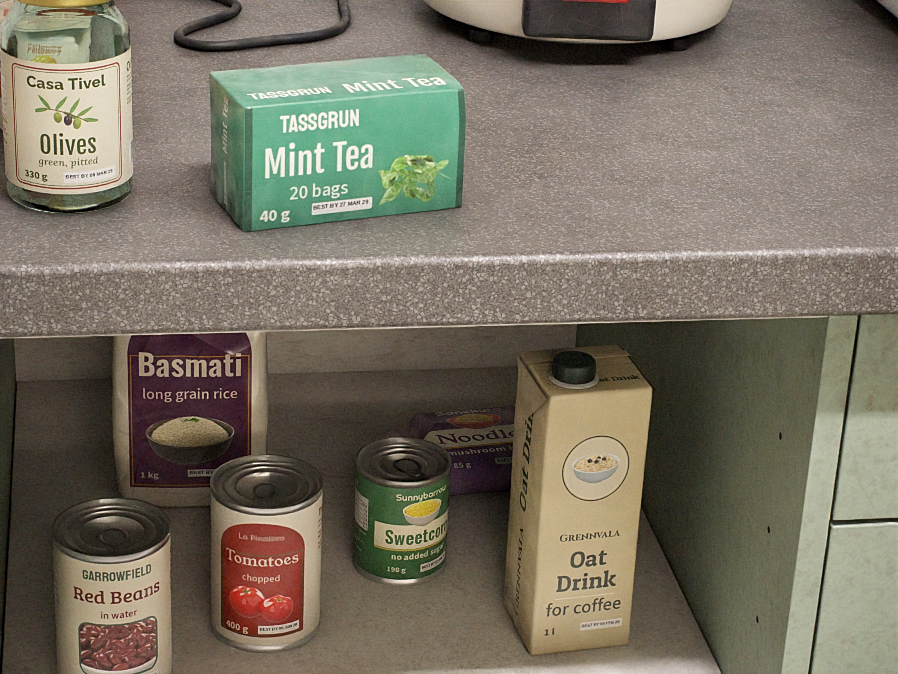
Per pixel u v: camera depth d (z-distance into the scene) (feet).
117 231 3.559
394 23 4.717
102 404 5.555
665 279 3.605
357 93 3.577
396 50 4.539
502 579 4.858
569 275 3.573
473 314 3.575
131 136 3.653
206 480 5.044
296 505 4.413
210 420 4.970
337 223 3.636
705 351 4.626
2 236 3.517
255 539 4.425
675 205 3.787
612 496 4.450
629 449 4.412
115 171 3.618
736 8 4.952
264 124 3.512
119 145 3.609
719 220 3.731
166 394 4.930
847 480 3.996
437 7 4.640
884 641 4.170
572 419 4.345
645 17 4.419
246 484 4.506
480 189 3.814
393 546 4.768
